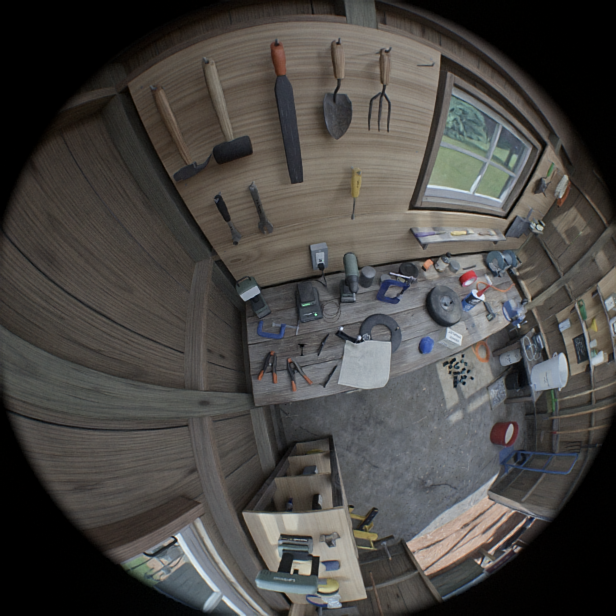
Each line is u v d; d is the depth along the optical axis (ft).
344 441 4.480
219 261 2.845
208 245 2.479
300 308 3.077
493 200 2.143
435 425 4.281
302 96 0.857
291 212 2.116
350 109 0.944
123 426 0.706
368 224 2.502
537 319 3.296
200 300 2.182
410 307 3.099
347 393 5.126
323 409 4.974
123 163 0.782
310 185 1.808
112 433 0.570
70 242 0.443
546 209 1.638
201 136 0.978
